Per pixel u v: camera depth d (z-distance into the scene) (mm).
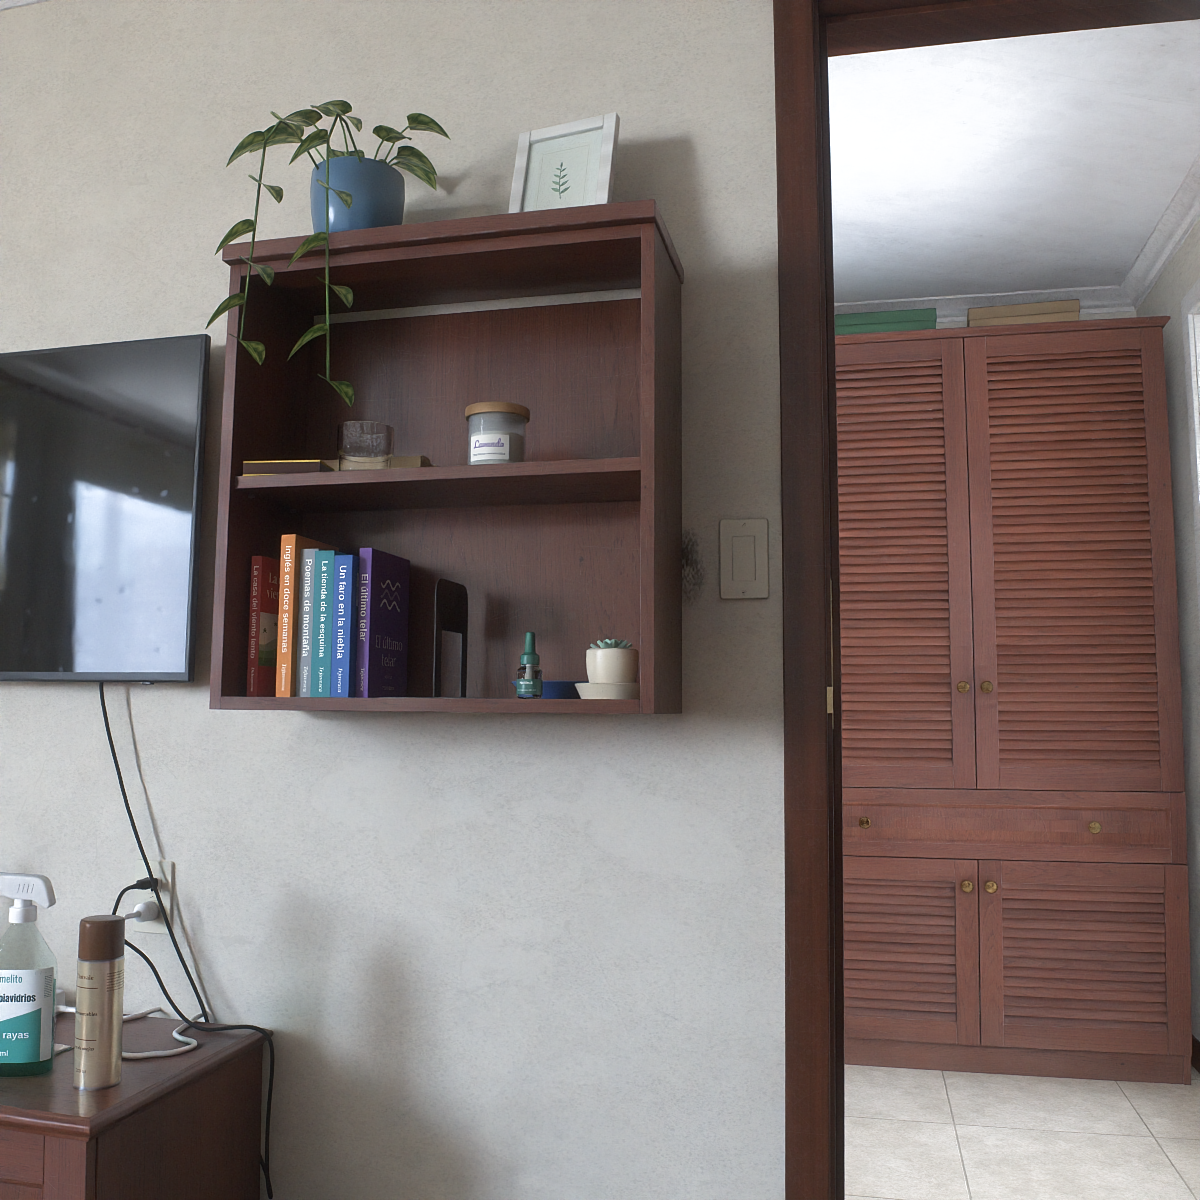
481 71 1749
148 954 1723
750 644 1555
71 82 1941
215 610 1510
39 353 1819
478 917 1605
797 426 1557
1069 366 3054
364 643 1514
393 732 1665
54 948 1764
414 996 1615
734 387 1598
